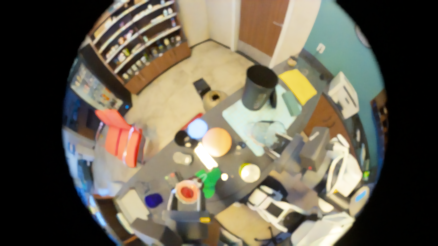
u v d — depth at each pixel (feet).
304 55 2.873
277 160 0.697
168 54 4.994
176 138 1.532
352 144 1.573
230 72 5.763
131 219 0.878
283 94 1.955
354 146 1.470
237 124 1.853
